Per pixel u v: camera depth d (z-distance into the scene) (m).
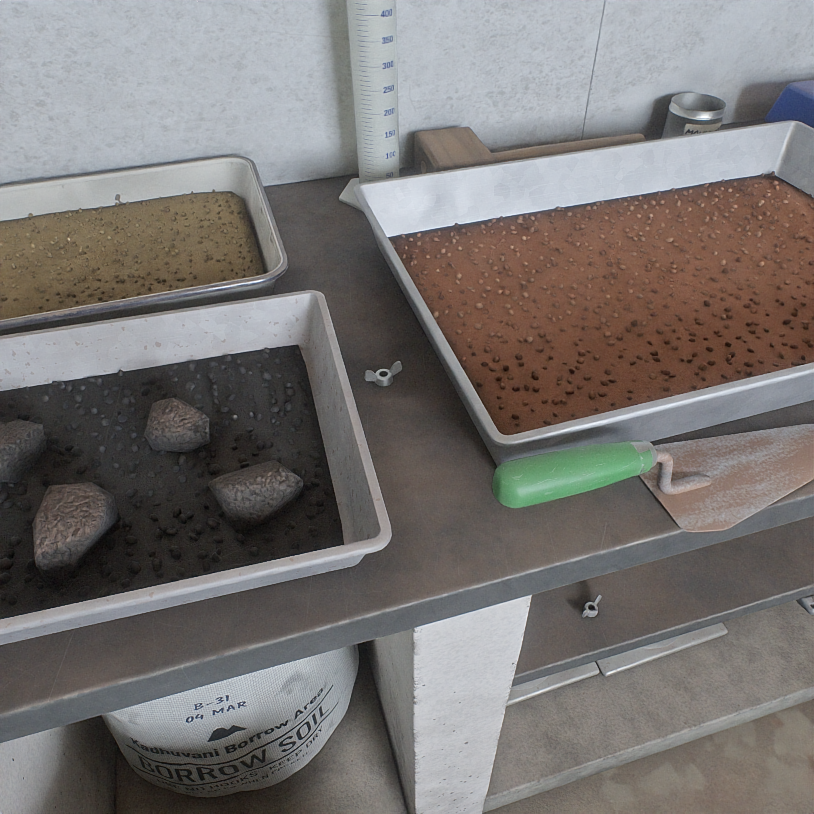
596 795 1.068
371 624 0.454
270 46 0.795
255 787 0.970
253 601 0.454
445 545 0.485
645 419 0.512
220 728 0.824
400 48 0.839
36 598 0.450
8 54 0.728
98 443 0.554
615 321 0.657
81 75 0.760
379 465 0.541
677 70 0.966
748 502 0.508
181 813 0.992
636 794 1.068
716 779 1.083
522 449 0.490
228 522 0.495
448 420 0.577
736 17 0.938
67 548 0.438
